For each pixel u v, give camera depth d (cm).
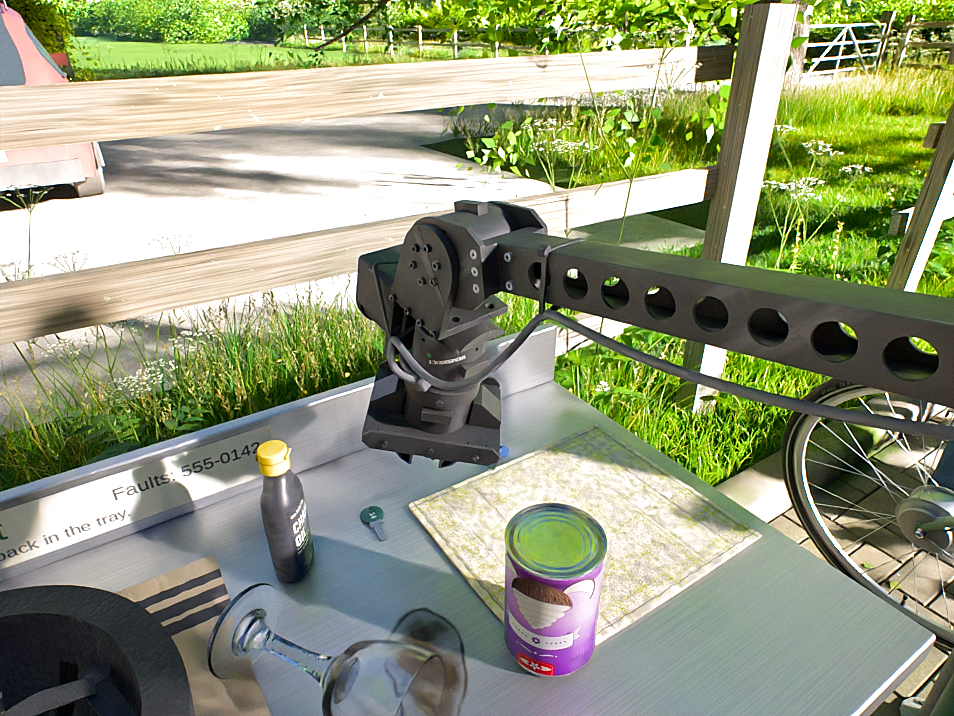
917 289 293.0
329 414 68.7
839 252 356.6
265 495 51.9
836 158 566.5
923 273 307.5
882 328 23.7
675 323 30.6
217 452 63.0
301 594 54.8
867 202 449.0
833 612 52.6
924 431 23.1
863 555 170.4
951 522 123.8
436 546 59.7
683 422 192.6
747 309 27.6
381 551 59.2
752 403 214.3
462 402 49.1
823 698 46.0
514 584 44.5
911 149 627.8
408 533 61.3
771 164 571.0
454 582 55.8
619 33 413.0
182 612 53.2
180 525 62.6
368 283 48.6
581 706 45.6
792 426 152.8
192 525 62.6
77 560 58.6
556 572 42.5
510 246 37.5
